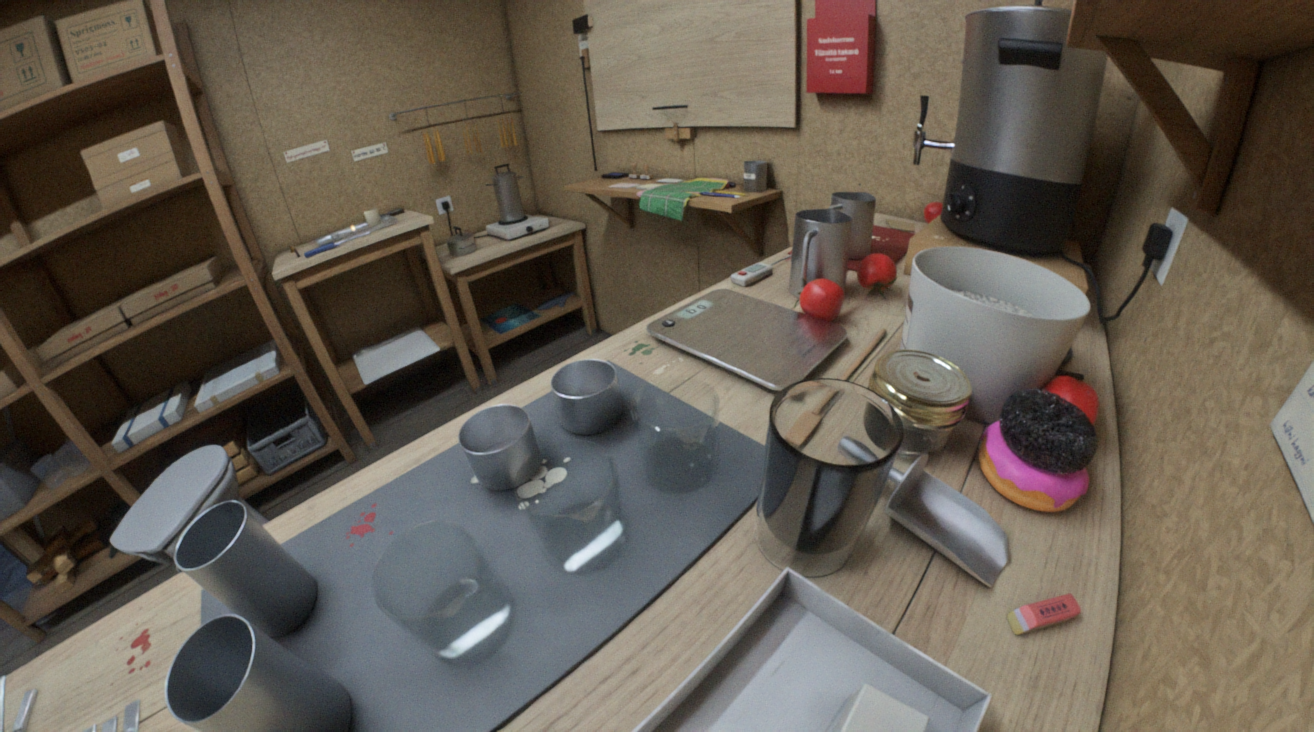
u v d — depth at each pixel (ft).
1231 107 0.540
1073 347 1.502
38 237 2.589
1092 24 0.671
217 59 3.503
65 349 2.588
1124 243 1.607
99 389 3.609
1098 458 0.989
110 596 3.182
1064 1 1.684
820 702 0.639
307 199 5.096
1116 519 0.807
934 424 1.001
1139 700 0.406
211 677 0.486
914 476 0.955
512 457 1.119
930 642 0.700
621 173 5.572
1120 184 1.898
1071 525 0.835
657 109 4.497
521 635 0.806
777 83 3.495
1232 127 0.558
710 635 0.796
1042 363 1.023
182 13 2.942
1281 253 0.399
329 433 5.098
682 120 4.488
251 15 3.547
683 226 5.399
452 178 6.561
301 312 4.424
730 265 5.122
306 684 0.553
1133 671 0.466
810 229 1.861
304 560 0.954
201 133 2.947
